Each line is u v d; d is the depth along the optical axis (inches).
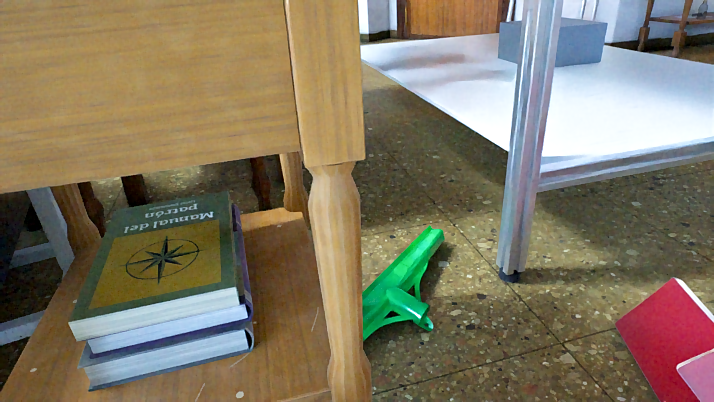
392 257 35.29
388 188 46.36
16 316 31.17
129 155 9.86
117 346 15.61
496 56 60.73
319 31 9.51
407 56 63.96
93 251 24.02
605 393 23.11
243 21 9.29
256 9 9.26
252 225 25.67
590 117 35.53
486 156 52.61
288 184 26.31
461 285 31.73
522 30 24.86
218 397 15.20
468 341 26.95
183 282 16.11
